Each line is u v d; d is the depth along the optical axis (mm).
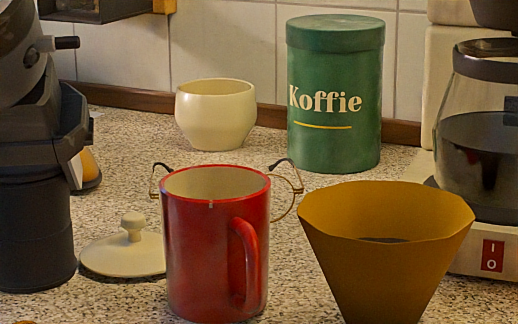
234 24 1137
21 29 556
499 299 698
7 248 702
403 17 1039
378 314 619
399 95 1066
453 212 654
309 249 790
